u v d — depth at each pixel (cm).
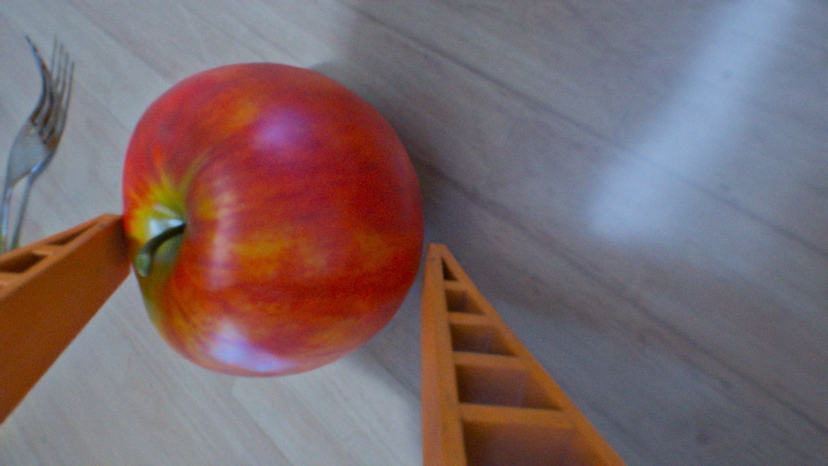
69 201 25.5
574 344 11.8
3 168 29.9
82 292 10.5
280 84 10.2
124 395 24.5
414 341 14.4
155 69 20.0
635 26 10.3
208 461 20.9
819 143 8.9
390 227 10.7
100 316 25.0
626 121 10.6
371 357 15.3
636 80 10.4
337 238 9.7
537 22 11.5
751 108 9.4
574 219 11.5
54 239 10.4
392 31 13.6
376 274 10.4
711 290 10.1
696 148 10.0
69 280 10.0
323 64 15.1
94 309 11.0
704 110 9.8
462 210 13.0
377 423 15.5
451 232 13.3
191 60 18.7
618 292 11.1
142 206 10.9
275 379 18.0
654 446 11.0
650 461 11.1
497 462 7.3
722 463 10.3
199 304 9.4
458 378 8.2
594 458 6.7
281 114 9.7
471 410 7.1
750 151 9.5
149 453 23.7
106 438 26.1
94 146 23.5
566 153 11.4
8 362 8.6
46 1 24.6
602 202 11.1
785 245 9.3
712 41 9.6
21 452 33.4
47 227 27.3
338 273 9.8
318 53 15.2
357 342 11.3
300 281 9.4
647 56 10.3
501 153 12.3
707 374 10.3
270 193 9.2
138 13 20.3
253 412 18.9
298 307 9.5
